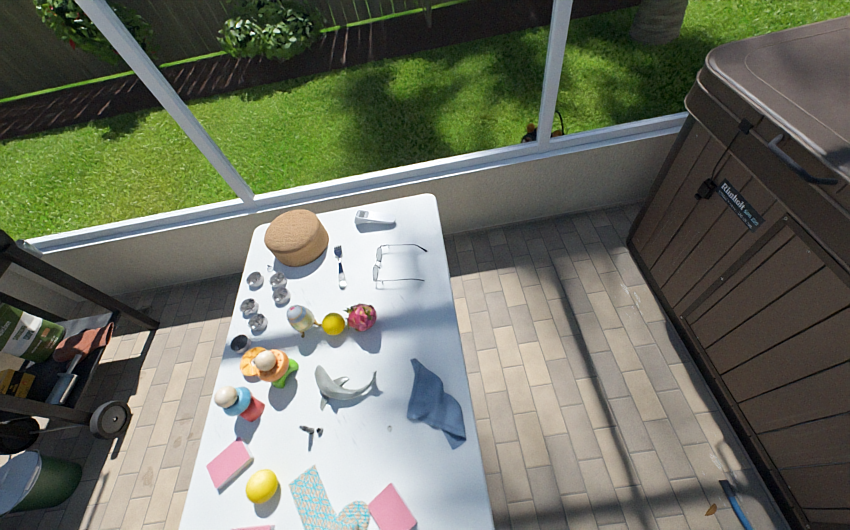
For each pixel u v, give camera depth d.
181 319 1.981
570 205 1.977
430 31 3.708
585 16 3.389
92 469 1.565
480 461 0.728
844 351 0.869
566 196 1.912
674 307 1.527
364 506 0.707
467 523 0.671
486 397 1.498
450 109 2.782
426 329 0.919
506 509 1.265
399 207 1.200
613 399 1.422
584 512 1.228
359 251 1.111
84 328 1.737
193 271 2.065
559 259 1.846
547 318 1.665
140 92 3.890
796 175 0.883
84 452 1.615
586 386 1.465
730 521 1.159
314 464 0.768
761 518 1.153
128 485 1.503
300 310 0.891
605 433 1.357
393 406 0.818
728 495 1.183
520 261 1.875
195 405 1.669
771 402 1.108
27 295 1.927
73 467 1.536
